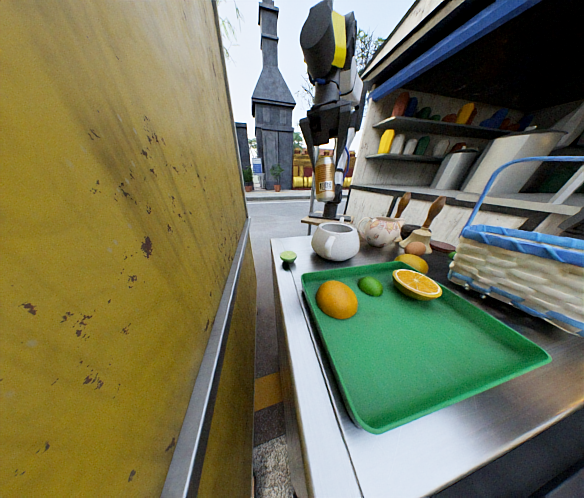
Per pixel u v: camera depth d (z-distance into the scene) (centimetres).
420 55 105.5
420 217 110.9
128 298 9.8
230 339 31.1
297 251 38.5
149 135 13.0
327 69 25.1
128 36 11.5
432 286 22.2
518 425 11.7
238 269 37.5
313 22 21.4
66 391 6.5
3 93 5.5
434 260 35.2
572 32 84.0
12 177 5.6
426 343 17.3
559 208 56.6
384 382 14.0
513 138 98.2
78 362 7.0
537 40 90.2
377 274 29.2
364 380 14.1
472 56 104.7
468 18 79.3
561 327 18.3
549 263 17.3
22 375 5.4
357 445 10.9
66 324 6.7
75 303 7.1
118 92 10.3
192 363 16.6
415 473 9.8
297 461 15.0
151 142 13.2
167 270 13.9
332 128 32.2
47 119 6.6
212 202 28.1
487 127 156.3
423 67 100.3
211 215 26.9
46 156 6.5
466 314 20.1
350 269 27.5
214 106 35.3
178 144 17.7
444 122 144.1
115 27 10.5
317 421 11.9
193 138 22.1
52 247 6.5
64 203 7.0
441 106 163.2
